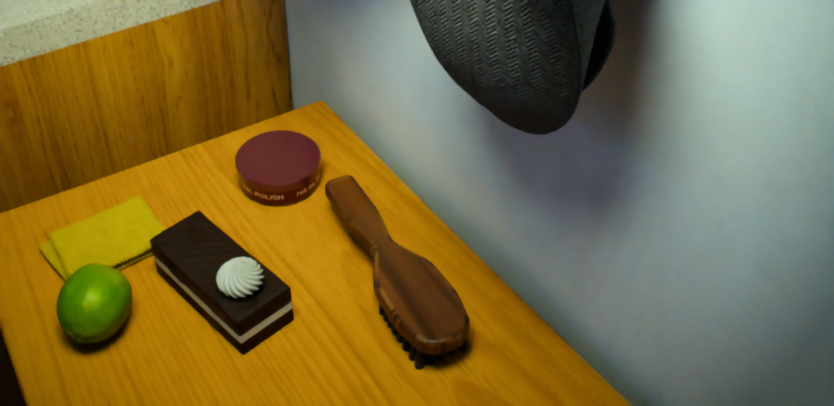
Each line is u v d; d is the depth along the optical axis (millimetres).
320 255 711
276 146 794
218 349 623
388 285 633
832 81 386
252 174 760
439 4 475
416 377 599
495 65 462
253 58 977
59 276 685
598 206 576
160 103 933
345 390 590
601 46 462
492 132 669
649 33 490
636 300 565
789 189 425
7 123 838
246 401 581
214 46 940
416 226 740
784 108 416
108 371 601
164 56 910
